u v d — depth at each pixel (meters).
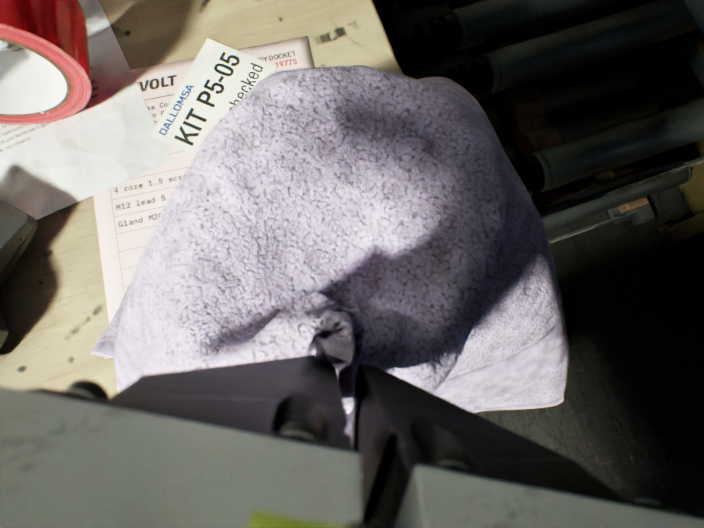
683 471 1.136
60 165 0.298
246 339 0.131
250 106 0.148
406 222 0.143
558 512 0.056
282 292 0.143
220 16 0.323
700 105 0.594
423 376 0.133
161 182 0.297
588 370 1.182
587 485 0.069
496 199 0.146
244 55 0.315
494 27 0.624
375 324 0.128
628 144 0.581
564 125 0.937
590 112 0.954
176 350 0.132
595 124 0.939
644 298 1.223
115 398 0.061
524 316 0.225
